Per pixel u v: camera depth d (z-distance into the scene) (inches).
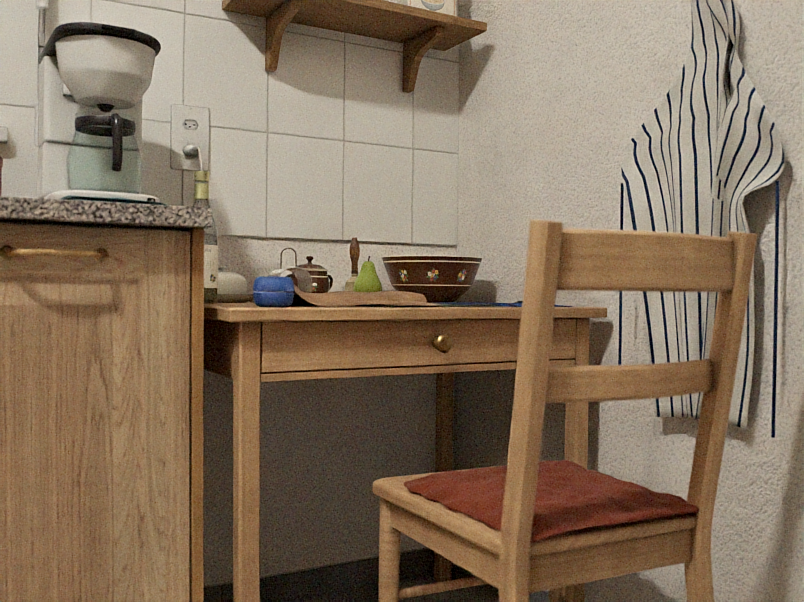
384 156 80.53
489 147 80.11
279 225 75.04
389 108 80.71
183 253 48.19
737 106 52.04
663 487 60.20
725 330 42.47
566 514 41.50
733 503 54.66
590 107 67.25
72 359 45.15
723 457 55.42
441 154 83.95
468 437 83.40
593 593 66.83
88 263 45.45
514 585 38.53
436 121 83.56
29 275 43.96
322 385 77.93
